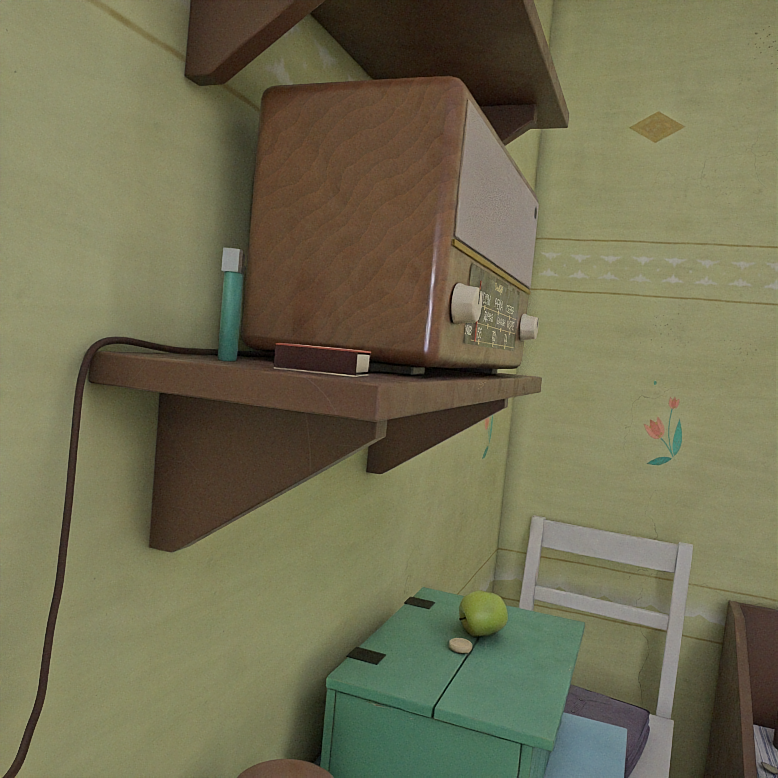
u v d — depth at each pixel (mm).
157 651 549
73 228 425
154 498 521
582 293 1830
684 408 1747
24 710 428
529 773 688
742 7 1674
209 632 616
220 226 566
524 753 688
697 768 1753
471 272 551
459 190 494
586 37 1809
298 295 525
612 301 1803
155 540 521
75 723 471
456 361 547
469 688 766
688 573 1635
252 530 668
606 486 1820
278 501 710
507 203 641
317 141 517
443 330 498
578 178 1826
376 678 769
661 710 1618
